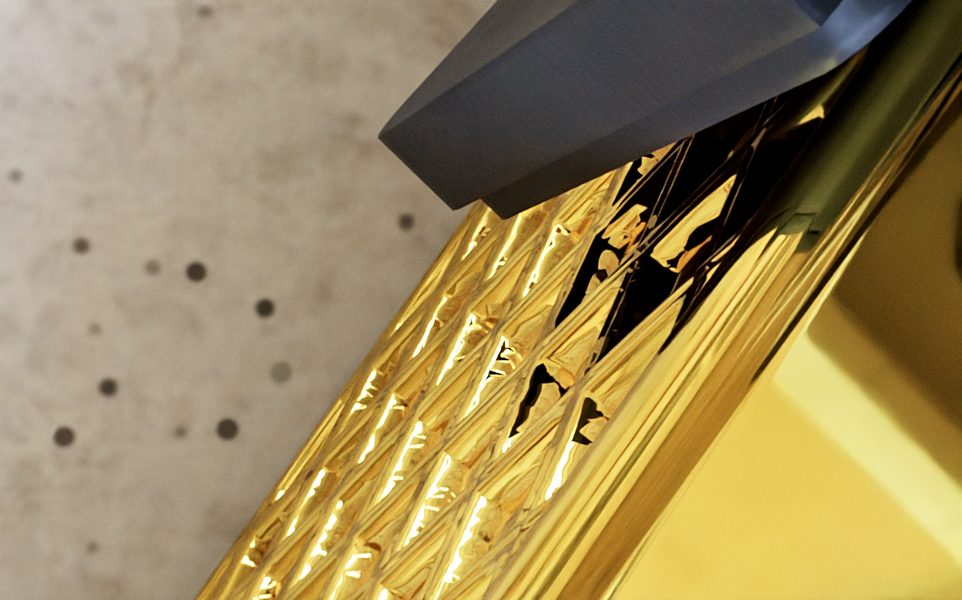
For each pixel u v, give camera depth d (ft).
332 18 0.445
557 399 0.310
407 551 0.320
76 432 0.446
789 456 0.264
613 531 0.262
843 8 0.226
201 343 0.448
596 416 0.286
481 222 0.429
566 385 0.311
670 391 0.264
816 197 0.264
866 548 0.267
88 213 0.441
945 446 0.267
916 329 0.265
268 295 0.449
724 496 0.263
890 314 0.264
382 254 0.452
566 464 0.281
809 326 0.262
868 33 0.226
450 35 0.449
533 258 0.365
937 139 0.262
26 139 0.437
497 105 0.287
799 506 0.265
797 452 0.264
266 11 0.442
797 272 0.262
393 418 0.397
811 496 0.265
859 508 0.266
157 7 0.439
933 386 0.266
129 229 0.443
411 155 0.323
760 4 0.221
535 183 0.311
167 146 0.442
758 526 0.264
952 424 0.267
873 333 0.264
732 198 0.285
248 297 0.448
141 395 0.447
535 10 0.282
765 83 0.242
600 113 0.267
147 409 0.448
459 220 0.454
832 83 0.281
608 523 0.263
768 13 0.222
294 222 0.448
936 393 0.266
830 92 0.281
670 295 0.281
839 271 0.262
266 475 0.453
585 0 0.246
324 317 0.452
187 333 0.447
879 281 0.263
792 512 0.265
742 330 0.263
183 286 0.446
